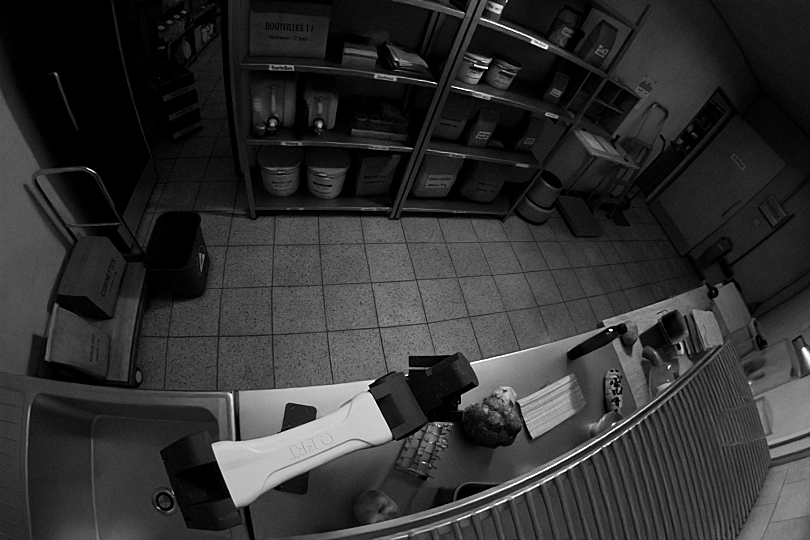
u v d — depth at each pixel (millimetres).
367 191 2078
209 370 1280
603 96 1978
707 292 1450
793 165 1842
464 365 392
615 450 289
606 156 1800
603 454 286
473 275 2118
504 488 271
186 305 1425
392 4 1340
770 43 972
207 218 1780
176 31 2205
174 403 504
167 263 1364
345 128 1656
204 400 534
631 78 1940
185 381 1203
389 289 1870
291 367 1430
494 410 598
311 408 593
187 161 2003
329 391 636
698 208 3092
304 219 2001
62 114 726
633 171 3078
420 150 1727
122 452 542
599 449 293
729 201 2639
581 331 2086
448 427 654
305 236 1924
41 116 723
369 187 2050
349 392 647
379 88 1786
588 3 1274
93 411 533
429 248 2153
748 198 2376
